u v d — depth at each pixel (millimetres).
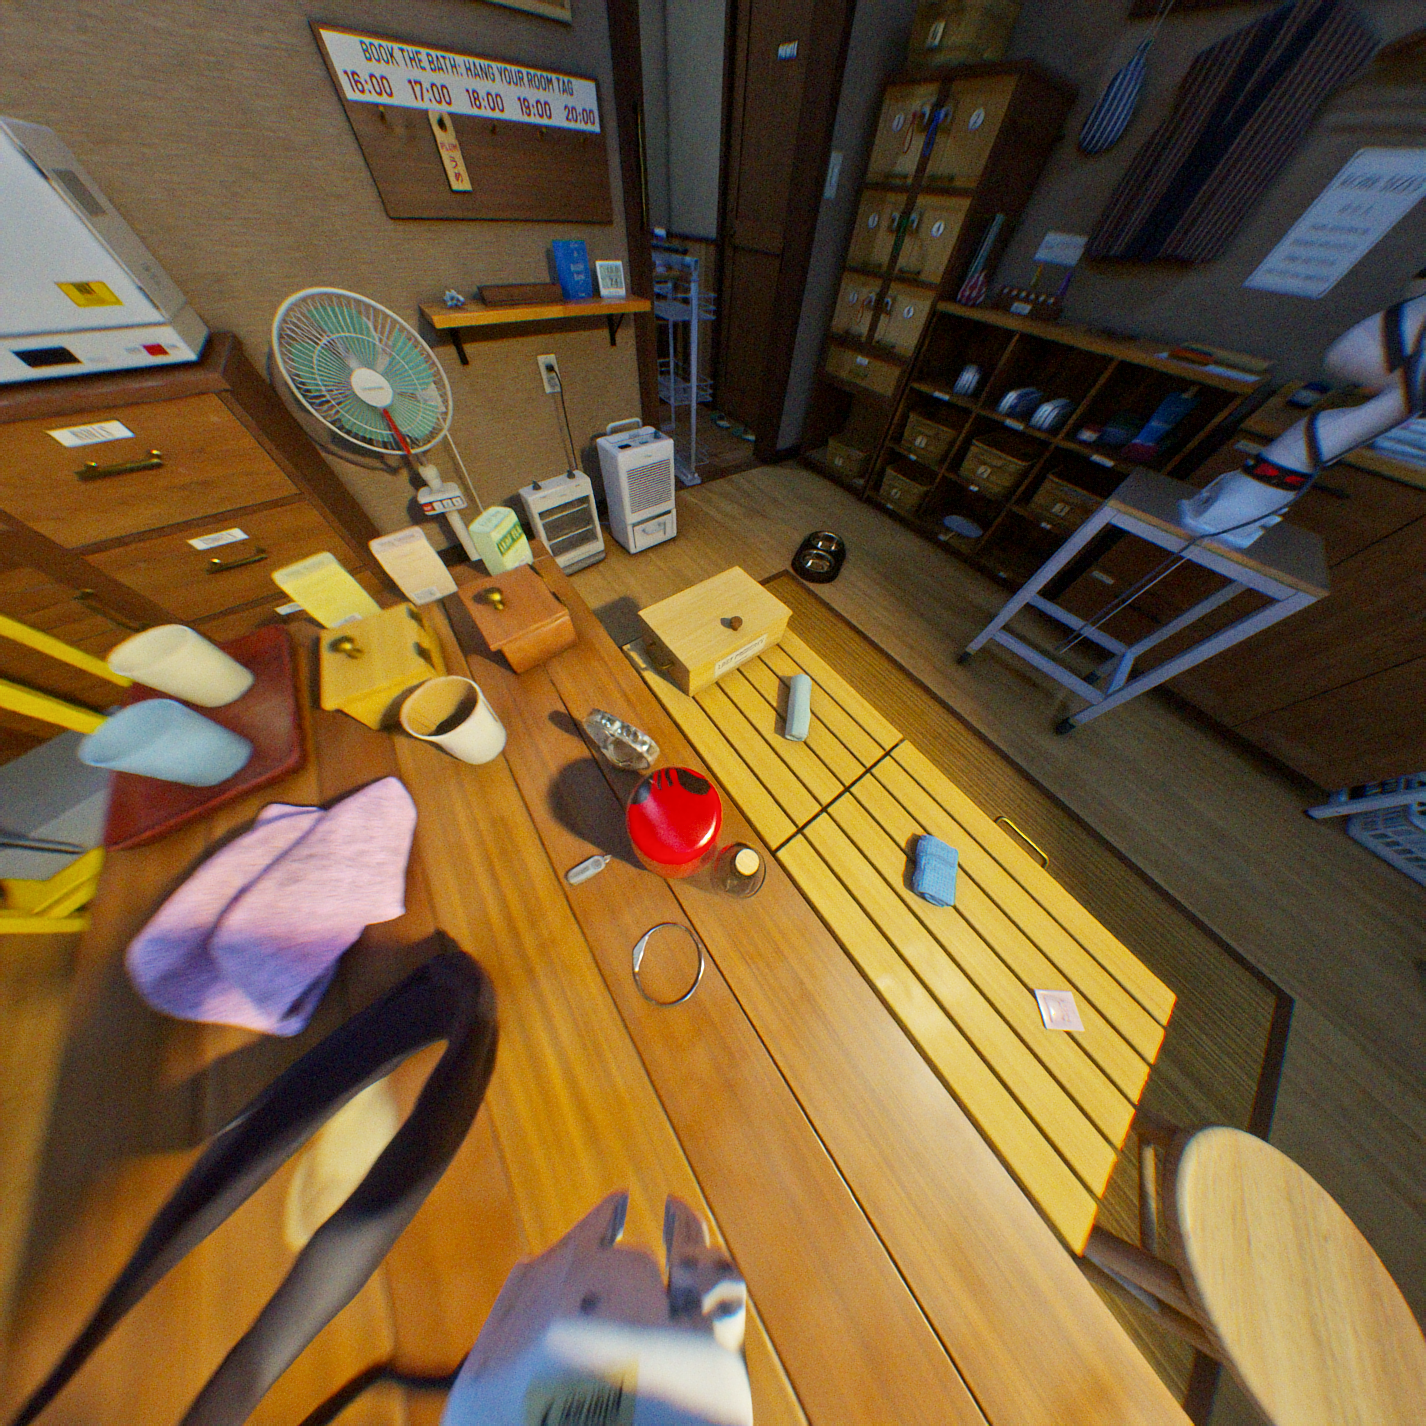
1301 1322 347
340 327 818
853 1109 234
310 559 400
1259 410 966
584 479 1397
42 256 535
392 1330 176
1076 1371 177
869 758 713
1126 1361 179
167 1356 166
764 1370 175
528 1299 82
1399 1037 804
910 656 1448
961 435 1575
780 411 2101
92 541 725
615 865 315
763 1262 195
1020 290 1320
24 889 660
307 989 246
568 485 1369
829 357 1881
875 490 2091
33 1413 111
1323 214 922
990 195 1215
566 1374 67
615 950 279
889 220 1401
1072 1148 415
